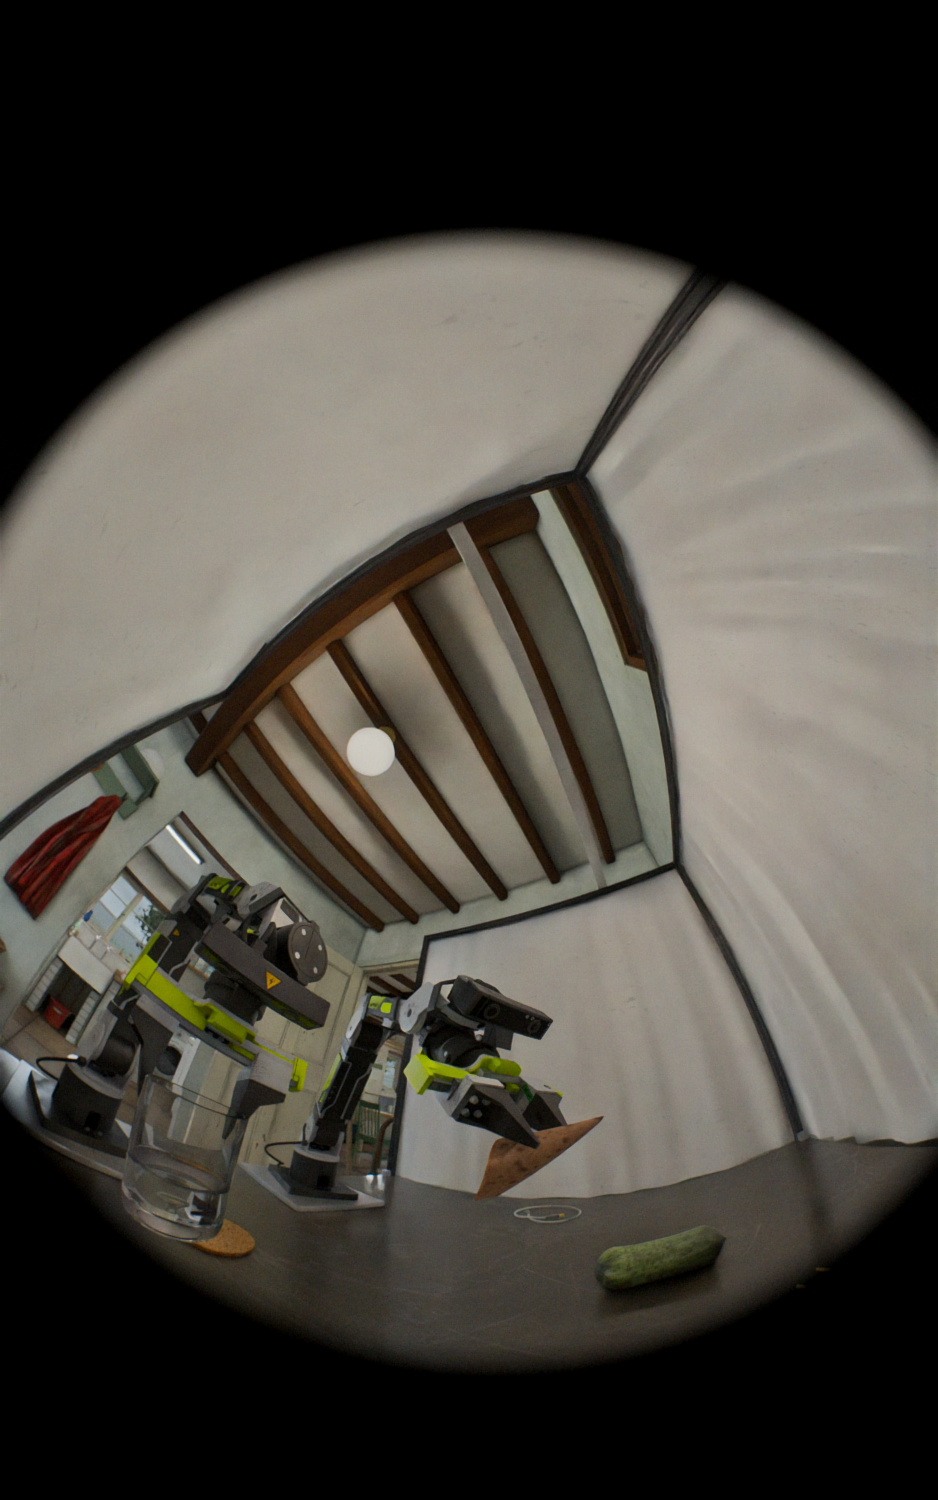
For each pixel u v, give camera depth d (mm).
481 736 1453
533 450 268
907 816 103
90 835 626
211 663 416
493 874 2048
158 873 2260
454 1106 156
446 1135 499
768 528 138
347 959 2180
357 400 90
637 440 194
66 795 529
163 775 1192
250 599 329
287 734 1513
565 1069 576
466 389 116
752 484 119
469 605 1180
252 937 226
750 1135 231
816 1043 225
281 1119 843
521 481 369
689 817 737
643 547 377
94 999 759
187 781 1371
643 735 1106
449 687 1319
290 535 252
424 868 2028
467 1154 441
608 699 1396
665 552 326
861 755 156
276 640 534
